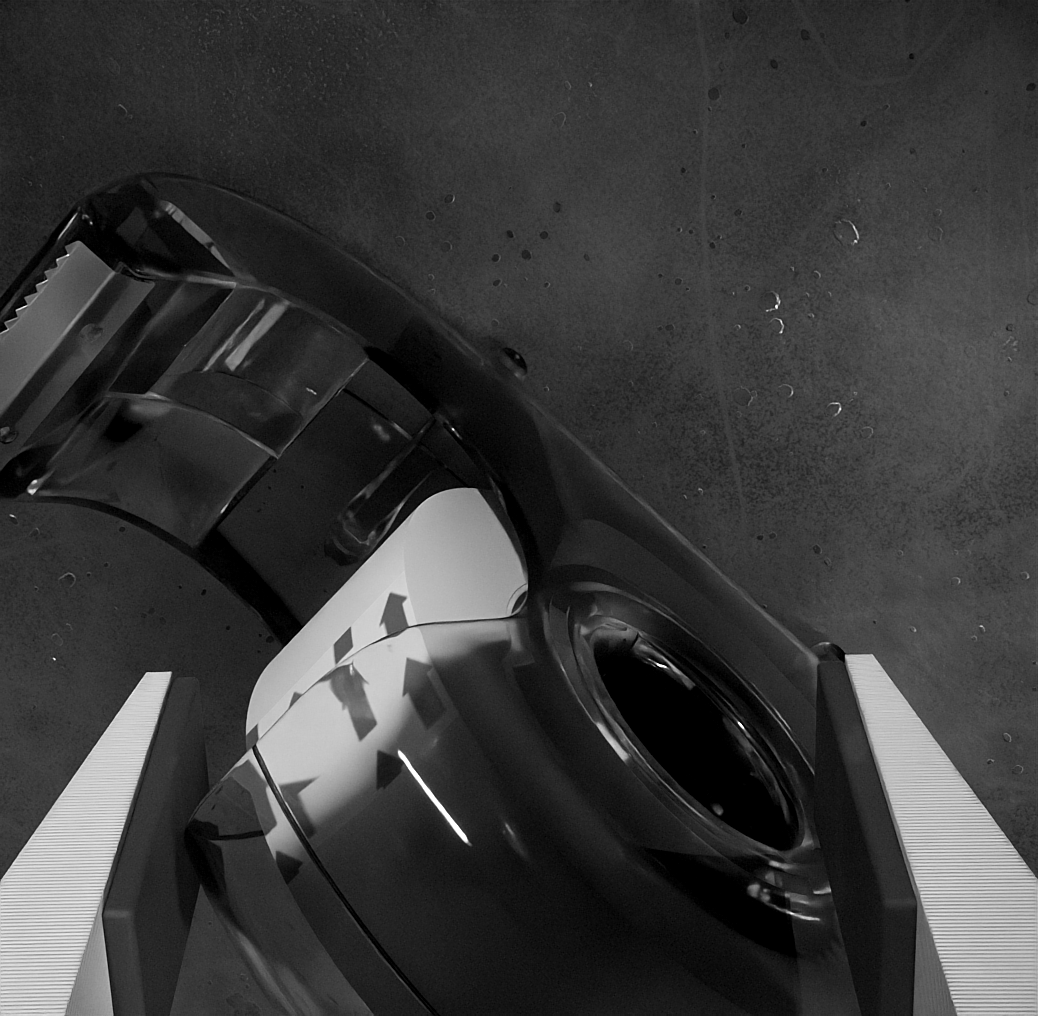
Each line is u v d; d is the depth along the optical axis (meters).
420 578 0.164
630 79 0.195
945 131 0.191
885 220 0.195
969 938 0.130
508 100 0.198
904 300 0.197
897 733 0.152
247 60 0.202
